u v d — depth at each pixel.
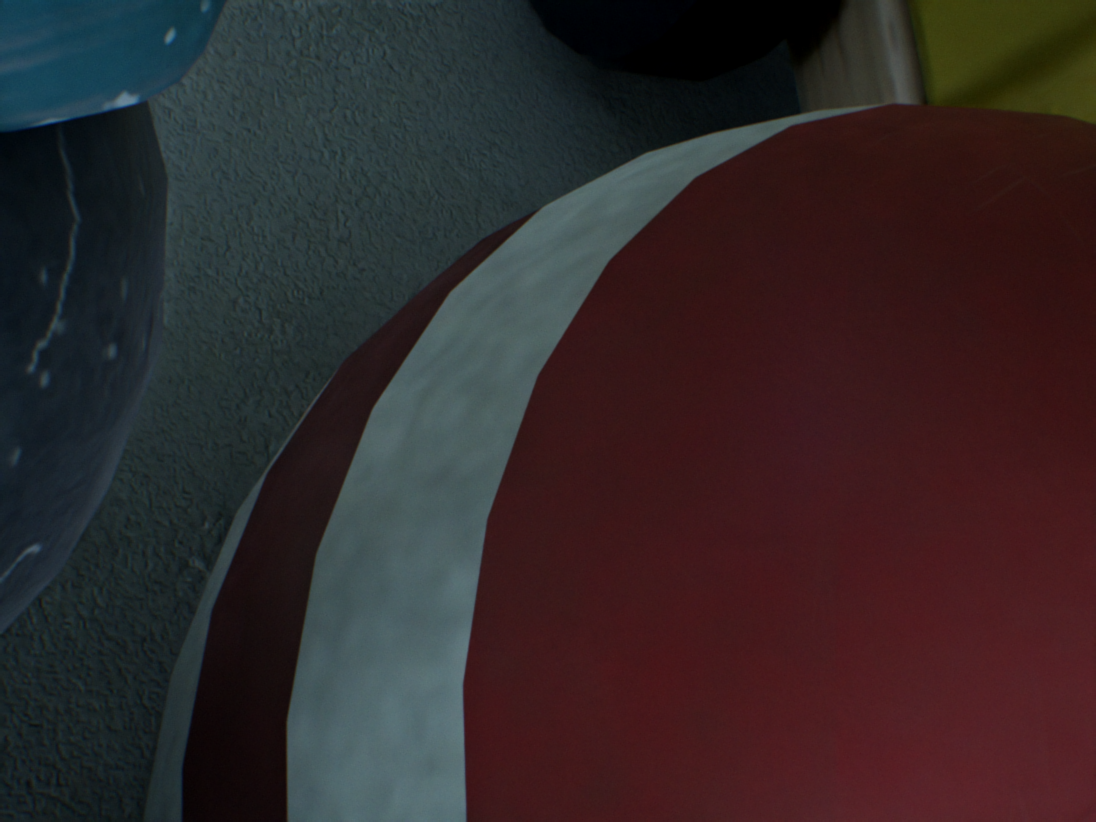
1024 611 0.108
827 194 0.126
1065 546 0.110
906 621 0.109
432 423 0.125
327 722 0.120
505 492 0.119
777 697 0.108
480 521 0.119
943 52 0.189
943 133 0.133
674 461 0.115
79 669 0.173
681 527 0.113
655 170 0.137
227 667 0.130
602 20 0.201
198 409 0.185
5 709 0.170
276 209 0.194
